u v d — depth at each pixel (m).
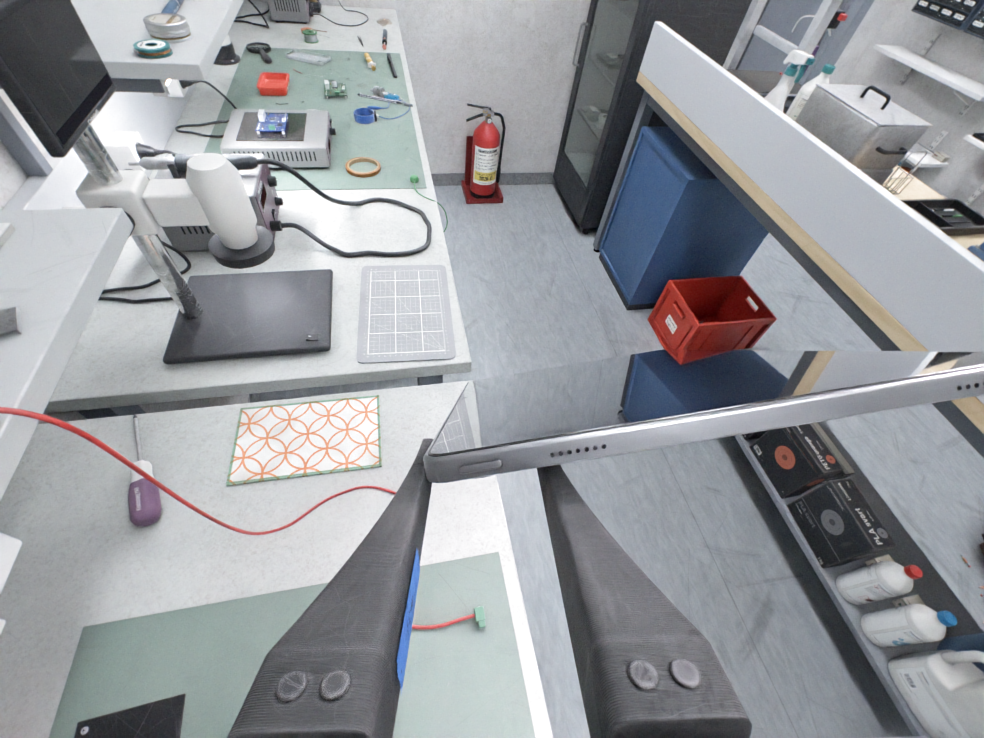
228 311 0.795
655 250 1.953
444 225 2.572
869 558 1.388
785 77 1.350
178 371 0.728
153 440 0.650
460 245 2.470
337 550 0.581
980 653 1.033
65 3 0.498
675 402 0.127
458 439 0.126
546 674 1.271
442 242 1.009
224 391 0.732
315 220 1.014
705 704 0.062
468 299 2.206
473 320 2.119
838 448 1.637
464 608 0.551
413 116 1.394
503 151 2.742
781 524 1.624
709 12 1.814
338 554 0.578
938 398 0.109
